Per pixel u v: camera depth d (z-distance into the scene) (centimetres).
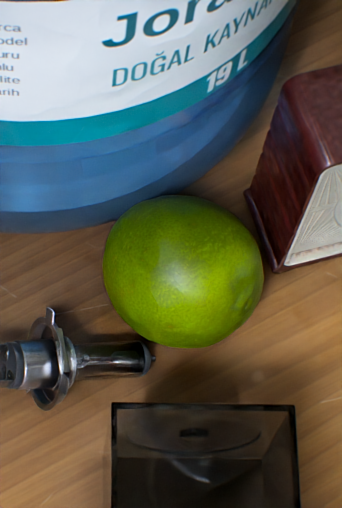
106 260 60.4
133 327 60.6
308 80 56.8
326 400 63.1
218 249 58.0
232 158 67.8
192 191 67.0
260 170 63.6
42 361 59.1
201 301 58.0
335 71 57.1
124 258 58.9
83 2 46.0
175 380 63.0
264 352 63.8
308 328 64.4
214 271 57.8
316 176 56.0
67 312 64.0
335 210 61.4
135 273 58.5
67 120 53.3
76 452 61.4
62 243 65.4
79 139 54.9
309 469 61.7
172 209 59.0
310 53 70.5
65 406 62.2
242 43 54.4
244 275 58.8
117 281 59.5
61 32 47.5
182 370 63.2
